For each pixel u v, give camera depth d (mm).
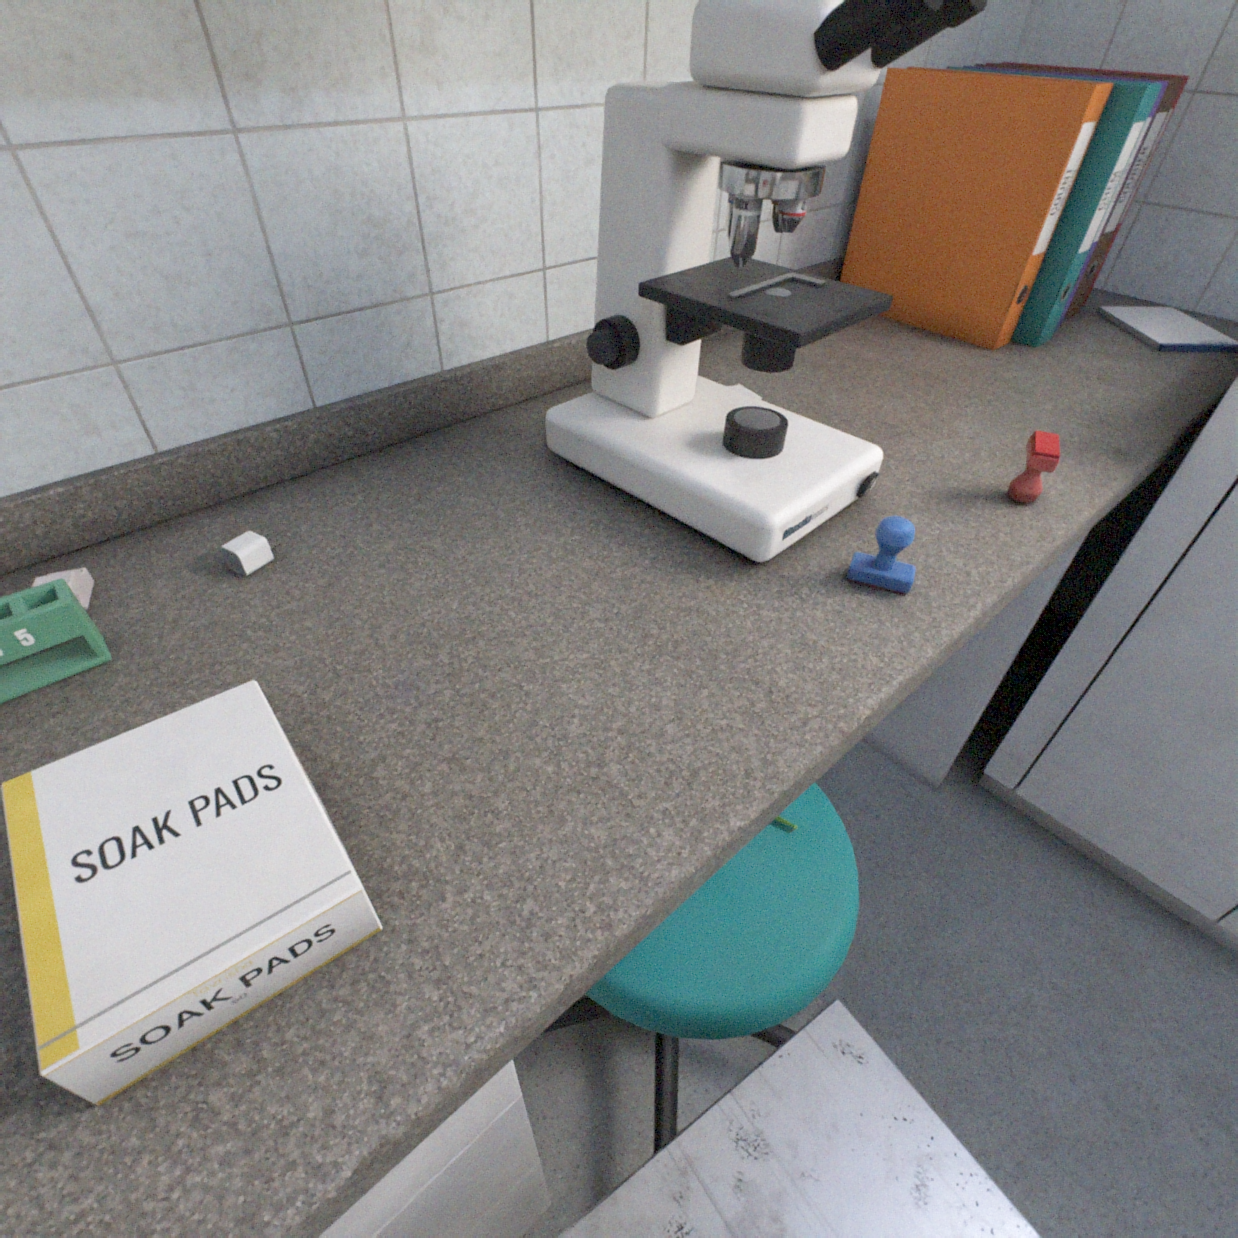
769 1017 610
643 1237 348
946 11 433
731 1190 362
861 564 604
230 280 609
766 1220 354
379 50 595
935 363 1000
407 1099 321
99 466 616
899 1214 357
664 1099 875
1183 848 1053
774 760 469
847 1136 381
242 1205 291
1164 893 1181
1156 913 1184
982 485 747
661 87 547
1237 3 1017
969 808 1330
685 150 545
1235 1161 929
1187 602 900
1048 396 924
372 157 634
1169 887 1099
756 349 599
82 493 602
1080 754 1110
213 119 545
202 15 511
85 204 521
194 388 634
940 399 909
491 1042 340
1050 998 1077
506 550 639
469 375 800
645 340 667
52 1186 295
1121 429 856
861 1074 403
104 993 305
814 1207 358
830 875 690
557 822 430
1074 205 945
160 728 414
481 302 782
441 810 434
